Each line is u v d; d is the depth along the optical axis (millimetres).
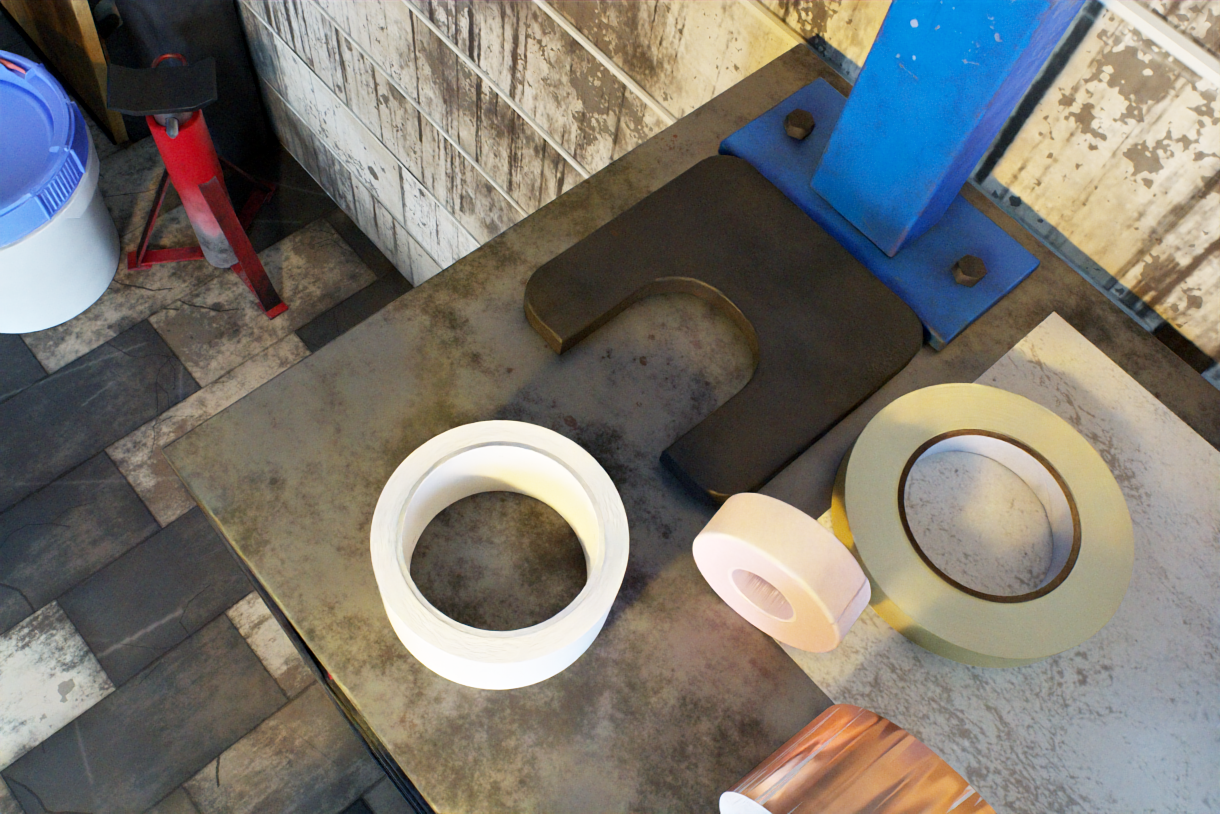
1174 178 498
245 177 1506
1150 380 516
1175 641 455
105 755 1214
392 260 1537
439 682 421
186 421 1410
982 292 519
